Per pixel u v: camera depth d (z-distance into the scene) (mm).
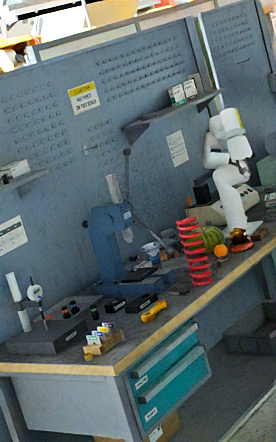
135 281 3577
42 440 3644
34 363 3173
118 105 4231
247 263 3672
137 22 7194
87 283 3947
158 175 4441
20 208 3655
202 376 3403
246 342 4389
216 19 5005
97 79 4122
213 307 4736
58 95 3898
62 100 3916
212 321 4717
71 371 3067
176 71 4644
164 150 4500
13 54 14720
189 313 3310
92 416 3198
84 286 3929
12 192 3626
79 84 4017
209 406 3967
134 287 3572
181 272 3752
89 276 3961
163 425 3742
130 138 4269
